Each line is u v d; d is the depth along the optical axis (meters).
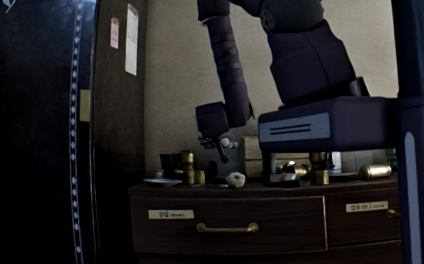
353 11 1.804
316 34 0.795
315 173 1.202
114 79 1.152
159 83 1.565
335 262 1.054
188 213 0.977
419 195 0.581
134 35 1.410
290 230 1.013
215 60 1.060
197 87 1.590
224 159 1.026
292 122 0.723
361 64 1.741
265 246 0.988
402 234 0.598
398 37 0.692
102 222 0.906
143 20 1.554
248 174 1.410
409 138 0.617
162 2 1.662
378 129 0.636
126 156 1.212
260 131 0.839
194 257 0.988
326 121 0.630
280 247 0.994
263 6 0.817
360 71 1.732
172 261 0.972
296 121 0.711
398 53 0.688
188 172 1.234
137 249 0.918
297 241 1.007
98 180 0.928
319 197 1.054
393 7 0.713
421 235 0.562
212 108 0.999
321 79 0.759
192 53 1.626
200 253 0.949
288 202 1.036
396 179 1.196
